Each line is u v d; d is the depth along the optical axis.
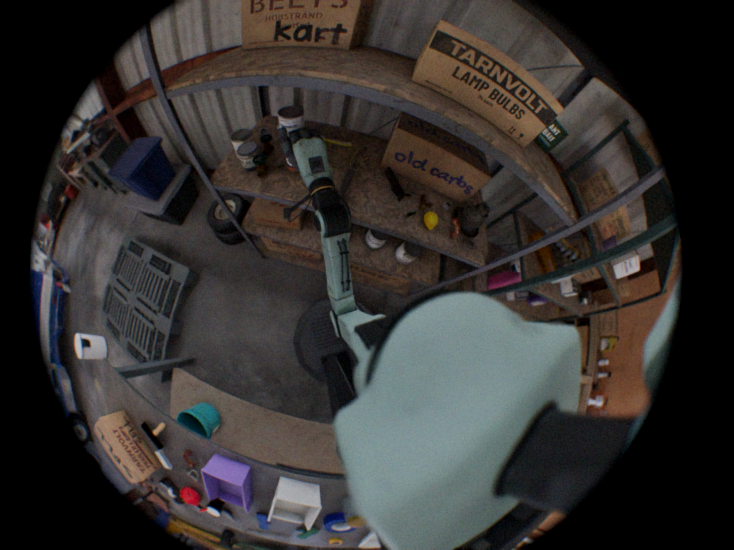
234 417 0.843
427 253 1.099
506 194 1.061
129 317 0.837
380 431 0.073
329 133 0.717
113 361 0.713
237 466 0.326
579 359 0.070
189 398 0.793
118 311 0.797
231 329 1.199
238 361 1.144
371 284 1.379
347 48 0.275
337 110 0.839
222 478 0.239
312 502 0.279
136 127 0.660
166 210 1.026
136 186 0.681
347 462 0.062
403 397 0.082
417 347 0.097
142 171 0.661
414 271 1.048
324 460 0.863
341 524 0.292
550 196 0.270
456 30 0.109
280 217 0.859
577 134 0.361
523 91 0.157
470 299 0.111
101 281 0.866
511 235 1.398
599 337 0.875
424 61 0.195
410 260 0.986
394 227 0.630
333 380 0.593
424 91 0.239
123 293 0.858
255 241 1.419
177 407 0.735
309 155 0.385
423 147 0.551
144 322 0.878
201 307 1.184
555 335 0.080
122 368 0.363
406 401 0.080
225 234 1.223
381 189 0.668
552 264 0.705
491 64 0.144
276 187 0.590
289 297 1.357
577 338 0.074
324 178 0.407
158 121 0.742
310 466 0.828
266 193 0.579
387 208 0.647
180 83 0.162
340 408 0.369
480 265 0.681
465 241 0.652
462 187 0.651
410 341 0.103
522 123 0.222
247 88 0.684
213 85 0.195
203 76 0.173
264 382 1.142
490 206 1.237
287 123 0.578
